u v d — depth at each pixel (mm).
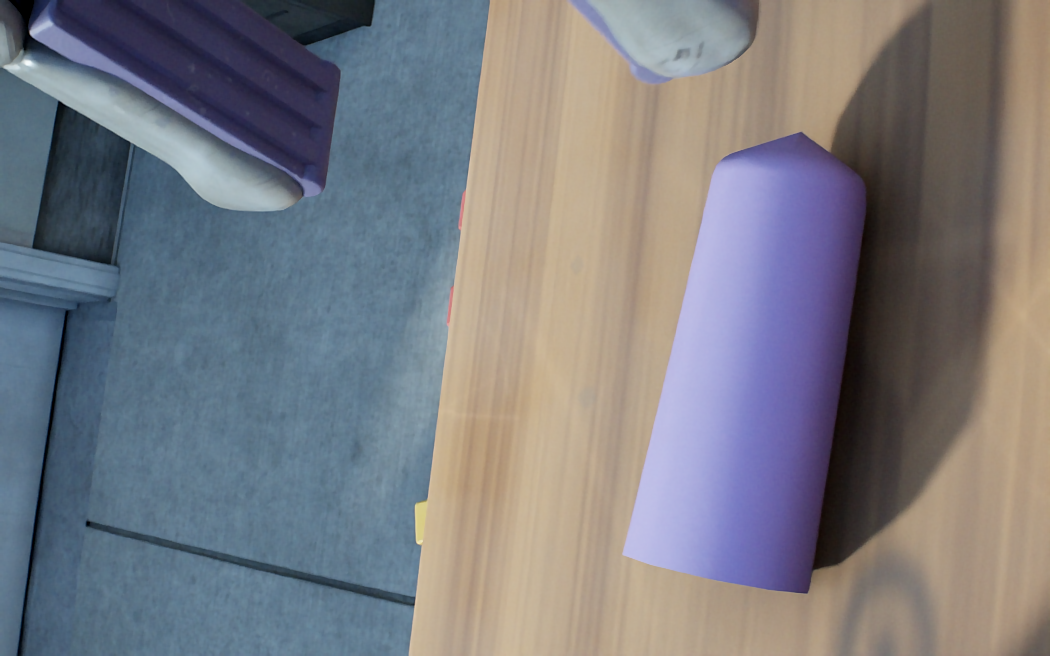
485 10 1560
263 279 1832
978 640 163
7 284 2134
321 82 146
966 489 168
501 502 235
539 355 234
